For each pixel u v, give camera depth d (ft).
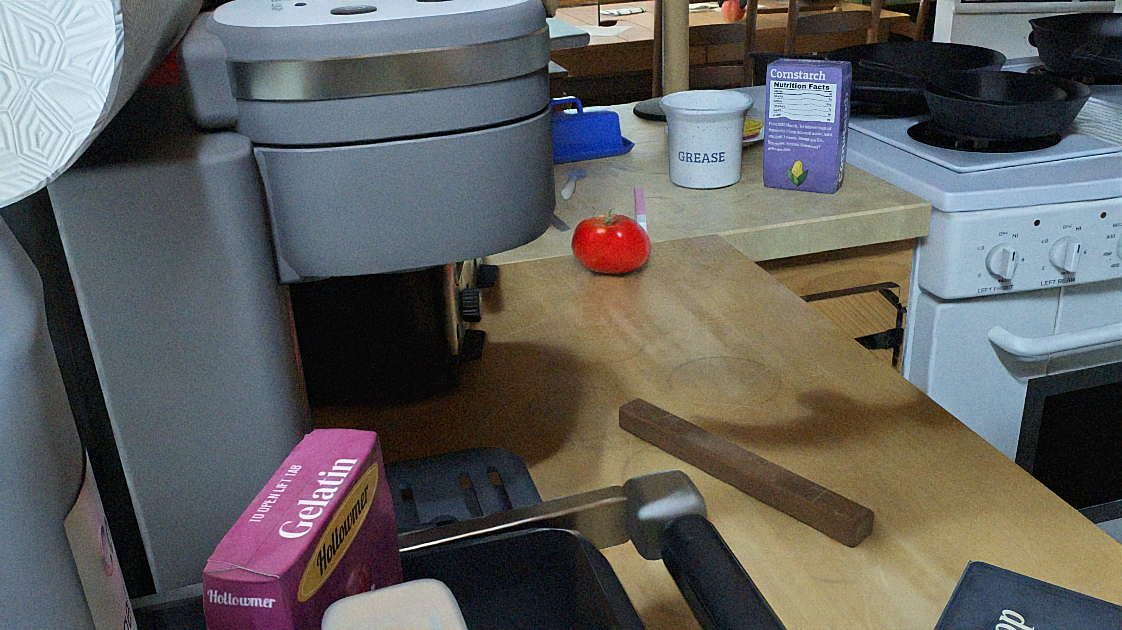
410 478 2.016
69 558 0.502
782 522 2.016
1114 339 3.966
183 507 1.414
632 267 3.193
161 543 1.427
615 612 1.190
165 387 1.339
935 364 4.016
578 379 2.618
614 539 1.466
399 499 1.950
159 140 1.325
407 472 2.037
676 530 1.359
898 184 4.015
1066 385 4.253
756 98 5.334
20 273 0.503
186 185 1.245
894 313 3.951
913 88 4.401
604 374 2.636
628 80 14.670
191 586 1.342
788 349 2.720
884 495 2.084
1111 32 5.693
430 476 2.019
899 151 4.270
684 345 2.772
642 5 13.420
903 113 4.797
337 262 1.379
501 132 1.374
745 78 10.922
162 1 1.251
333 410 2.527
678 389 2.543
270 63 1.265
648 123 5.144
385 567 1.045
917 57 5.353
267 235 1.339
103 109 1.013
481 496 1.946
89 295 1.265
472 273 2.920
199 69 1.292
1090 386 4.294
